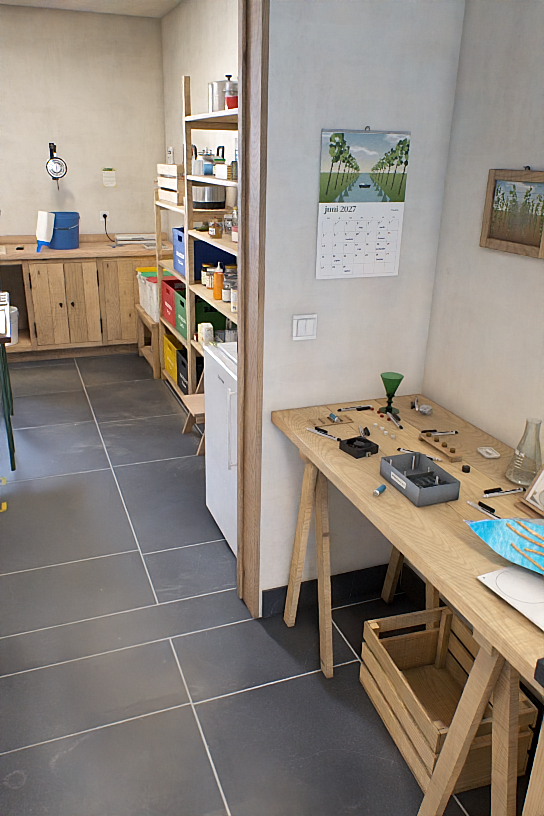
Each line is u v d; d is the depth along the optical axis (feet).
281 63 6.028
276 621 8.141
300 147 6.356
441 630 7.238
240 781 6.069
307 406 7.396
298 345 7.090
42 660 7.451
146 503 10.798
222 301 11.554
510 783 4.448
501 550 4.382
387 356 7.541
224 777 6.105
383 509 5.270
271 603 8.154
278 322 6.913
